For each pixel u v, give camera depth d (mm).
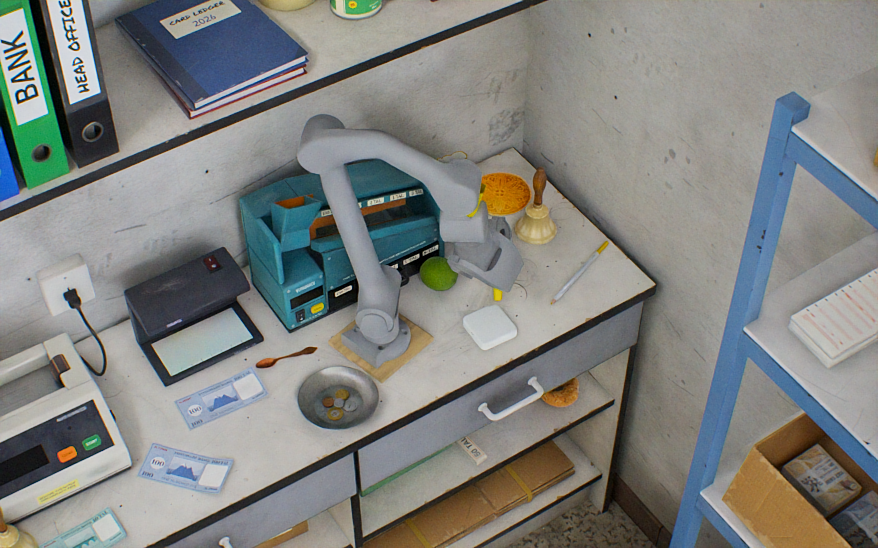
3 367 2114
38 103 1612
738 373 1759
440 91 2479
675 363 2539
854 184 1379
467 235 2057
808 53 1852
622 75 2299
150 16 1911
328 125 1983
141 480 2107
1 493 1992
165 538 2029
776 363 1643
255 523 2155
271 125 2285
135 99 1819
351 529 2399
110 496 2083
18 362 2122
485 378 2272
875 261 1759
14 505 1999
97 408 2075
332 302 2365
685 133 2205
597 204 2557
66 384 2091
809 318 1654
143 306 2190
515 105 2631
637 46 2223
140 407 2214
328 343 2311
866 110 1455
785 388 1643
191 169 2241
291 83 1841
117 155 1735
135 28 1890
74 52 1596
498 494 2814
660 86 2212
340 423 2188
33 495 2012
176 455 2143
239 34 1875
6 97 1577
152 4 1934
